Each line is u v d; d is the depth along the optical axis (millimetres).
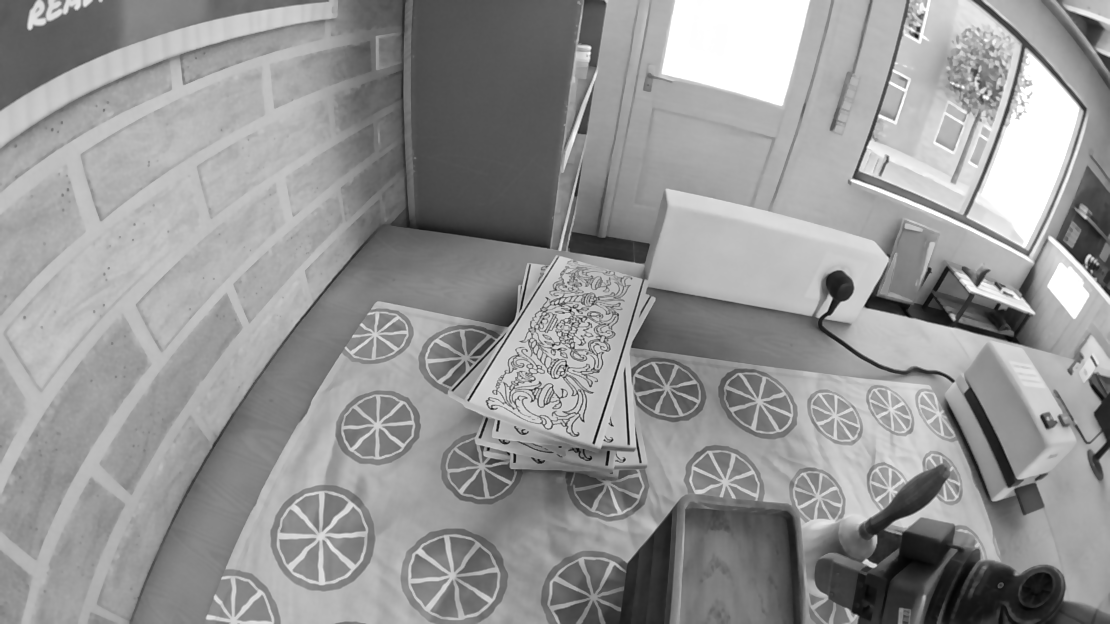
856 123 1932
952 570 154
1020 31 1180
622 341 423
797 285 555
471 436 368
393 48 527
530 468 339
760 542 201
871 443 400
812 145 2069
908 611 158
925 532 191
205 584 195
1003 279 2306
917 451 390
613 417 357
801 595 168
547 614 251
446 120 619
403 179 689
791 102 1946
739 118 2056
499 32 528
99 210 154
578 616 252
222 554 222
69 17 66
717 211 516
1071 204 1705
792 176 2204
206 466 277
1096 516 227
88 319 153
